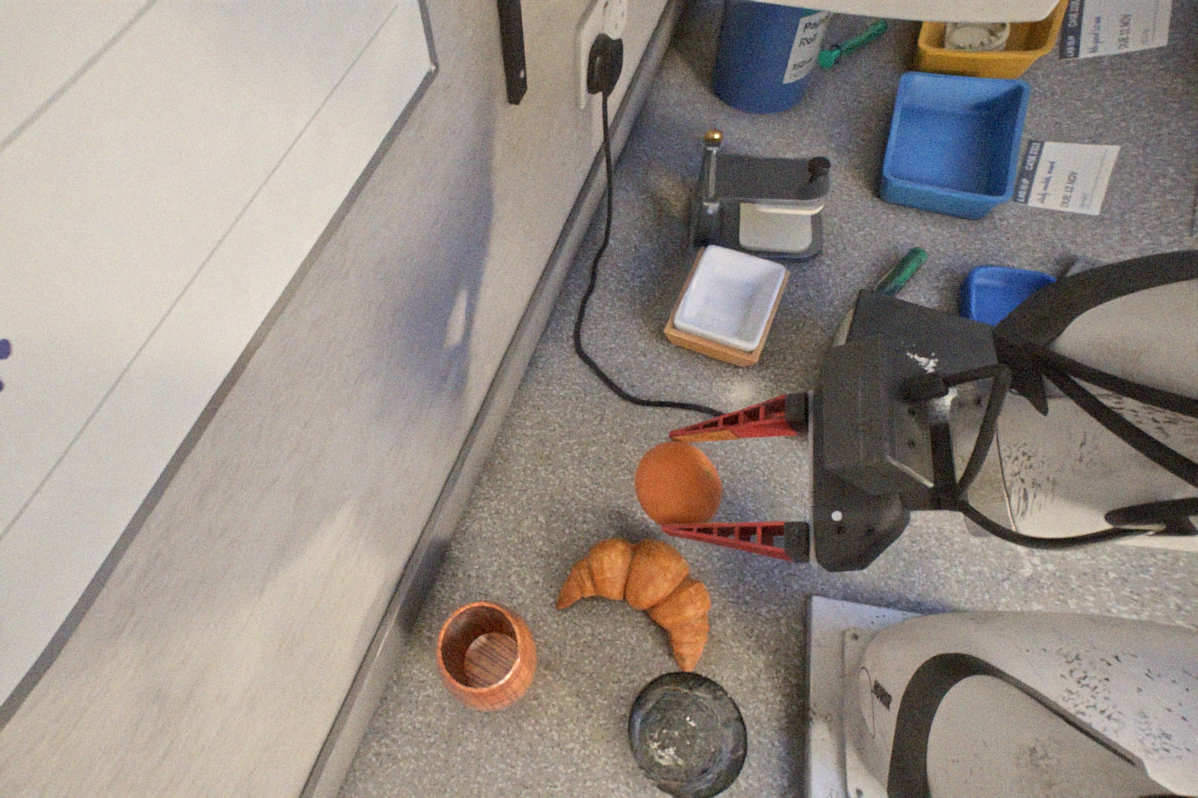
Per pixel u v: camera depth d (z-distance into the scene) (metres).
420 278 0.456
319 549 0.432
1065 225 0.778
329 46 0.284
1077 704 0.296
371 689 0.570
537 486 0.683
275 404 0.341
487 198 0.528
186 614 0.323
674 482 0.467
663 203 0.849
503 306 0.644
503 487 0.686
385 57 0.325
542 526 0.663
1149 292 0.294
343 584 0.482
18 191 0.182
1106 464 0.316
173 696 0.331
